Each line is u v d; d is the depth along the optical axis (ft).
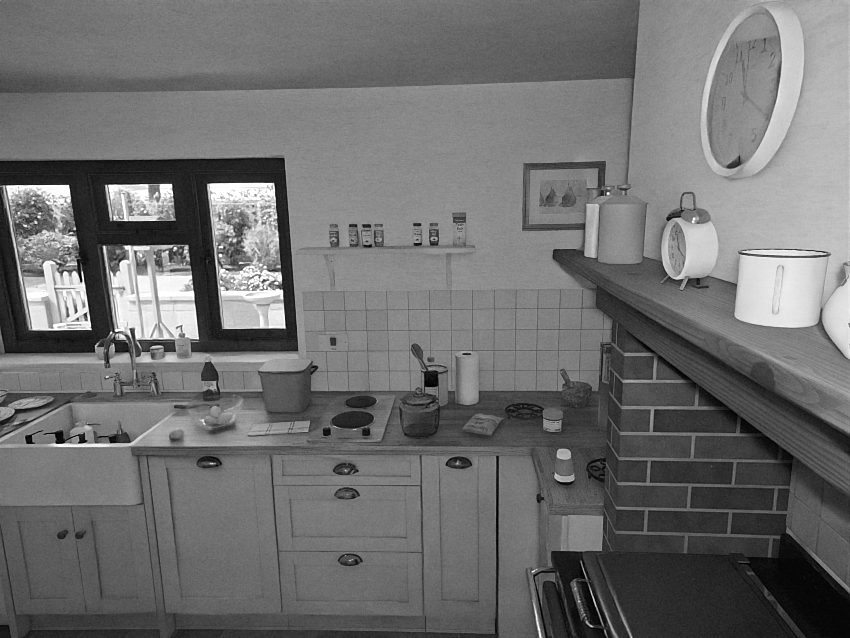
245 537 7.501
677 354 3.326
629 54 6.516
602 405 7.236
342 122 8.130
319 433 7.296
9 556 7.699
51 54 6.189
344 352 8.838
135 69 6.850
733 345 1.876
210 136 8.270
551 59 6.634
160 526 7.498
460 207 8.296
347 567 7.518
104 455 7.248
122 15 4.913
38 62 6.537
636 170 4.655
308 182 8.335
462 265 8.476
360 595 7.597
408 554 7.401
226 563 7.597
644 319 3.895
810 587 4.593
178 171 8.903
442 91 7.971
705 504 5.055
